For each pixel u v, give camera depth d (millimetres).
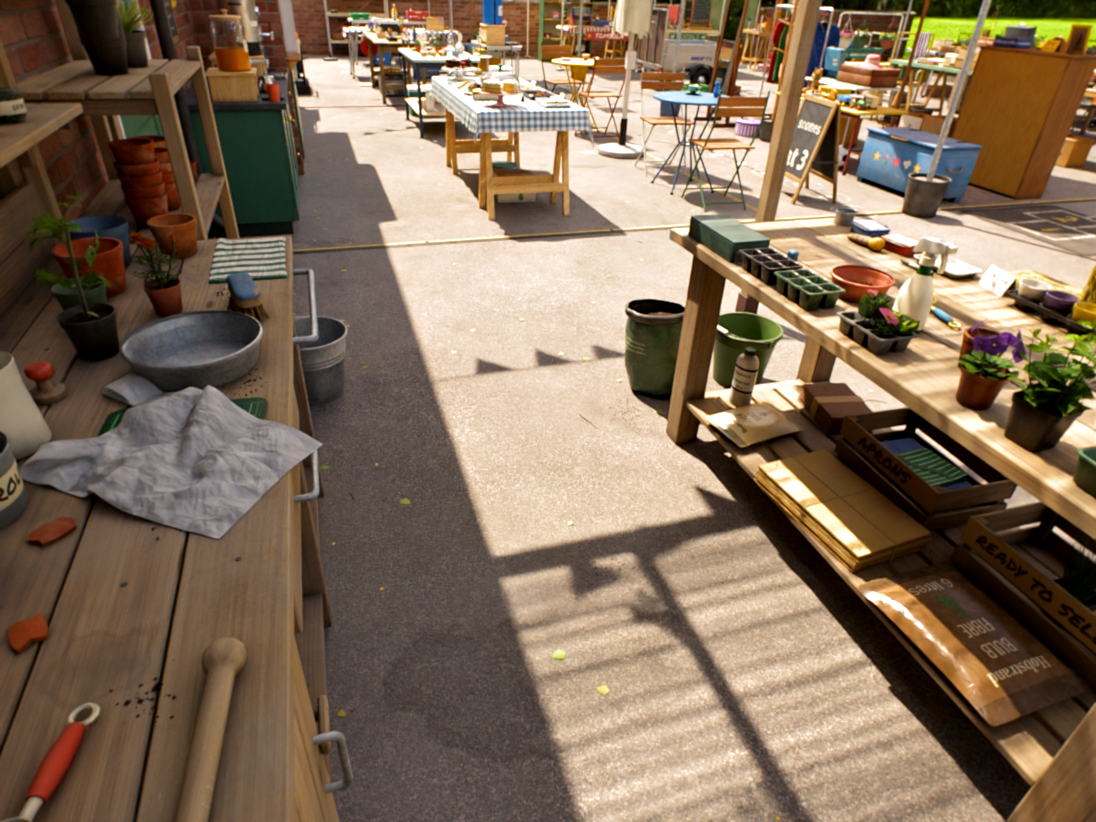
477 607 1889
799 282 1808
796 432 2327
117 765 618
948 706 1675
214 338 1323
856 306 1787
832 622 1886
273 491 950
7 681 686
